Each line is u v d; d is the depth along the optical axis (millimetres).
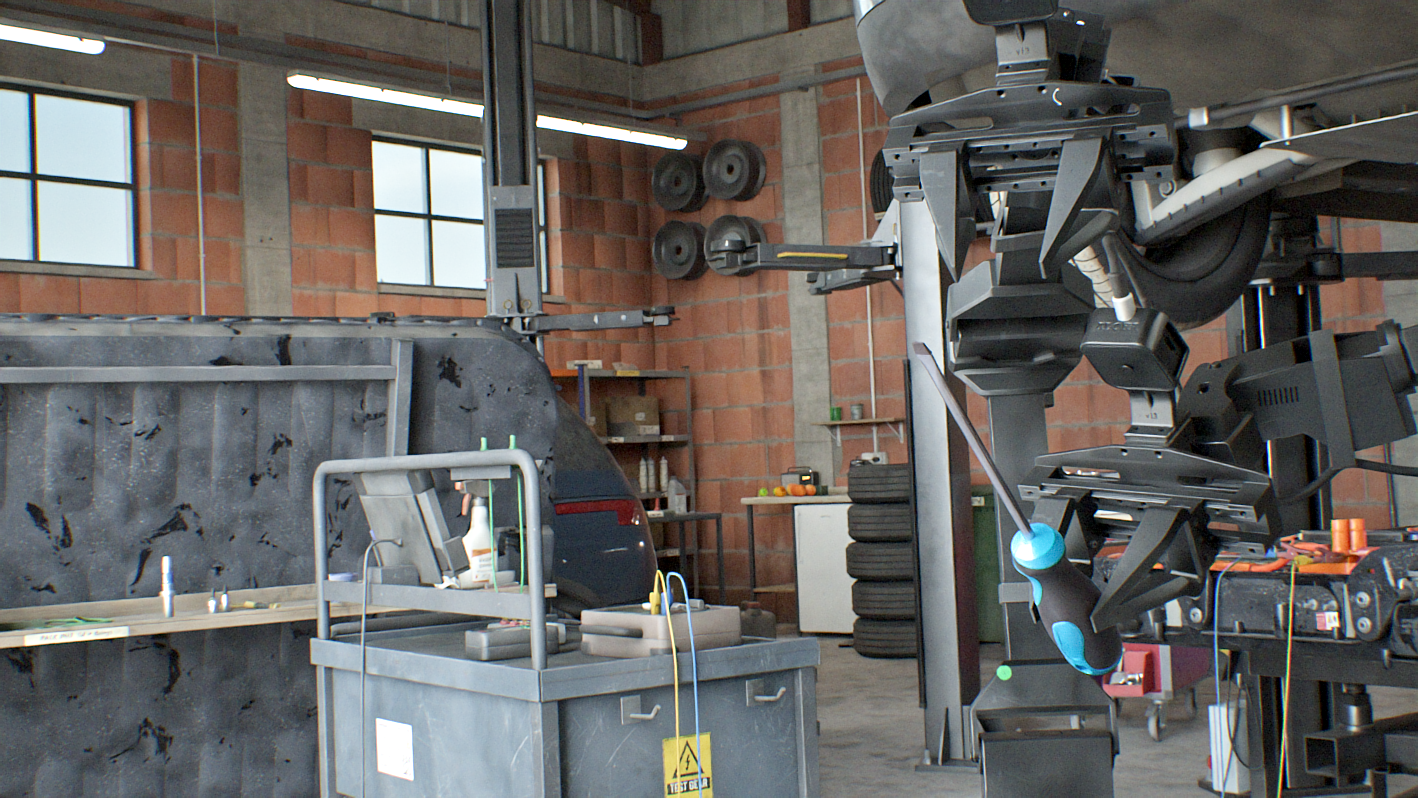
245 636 4117
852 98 11702
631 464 12520
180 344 3930
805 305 11907
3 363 3717
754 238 12059
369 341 4194
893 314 11482
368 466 2906
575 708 2506
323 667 3065
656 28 12848
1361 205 4871
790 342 12011
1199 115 3604
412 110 11154
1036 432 1307
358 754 2988
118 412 3872
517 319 8894
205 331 3996
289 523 4143
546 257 12164
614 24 12873
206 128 9979
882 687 8658
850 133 11711
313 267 10491
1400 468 1060
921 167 914
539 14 12282
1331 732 3708
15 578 3796
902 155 950
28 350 3743
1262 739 4549
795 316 11960
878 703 8112
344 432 4190
